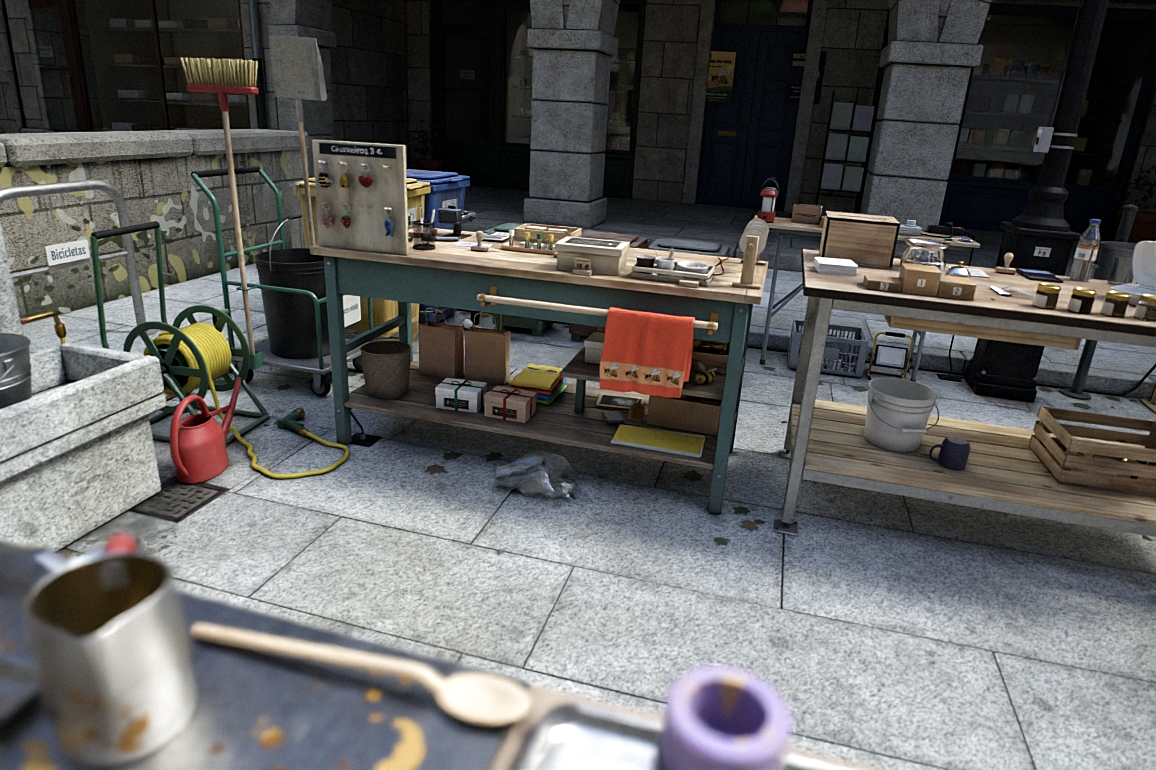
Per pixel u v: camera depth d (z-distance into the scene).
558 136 6.929
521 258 2.575
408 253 2.555
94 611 0.531
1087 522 2.175
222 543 2.207
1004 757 1.586
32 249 3.807
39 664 0.461
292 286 3.233
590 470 2.802
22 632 0.600
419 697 0.562
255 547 2.198
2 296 2.184
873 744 1.609
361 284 2.629
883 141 6.184
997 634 1.989
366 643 0.616
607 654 1.845
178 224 4.747
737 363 2.331
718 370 2.640
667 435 2.668
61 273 3.992
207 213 4.980
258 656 0.593
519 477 2.580
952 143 6.044
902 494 2.306
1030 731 1.660
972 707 1.726
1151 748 1.621
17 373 1.961
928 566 2.293
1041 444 2.497
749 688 0.457
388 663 0.563
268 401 3.267
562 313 2.452
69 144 3.871
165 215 4.636
